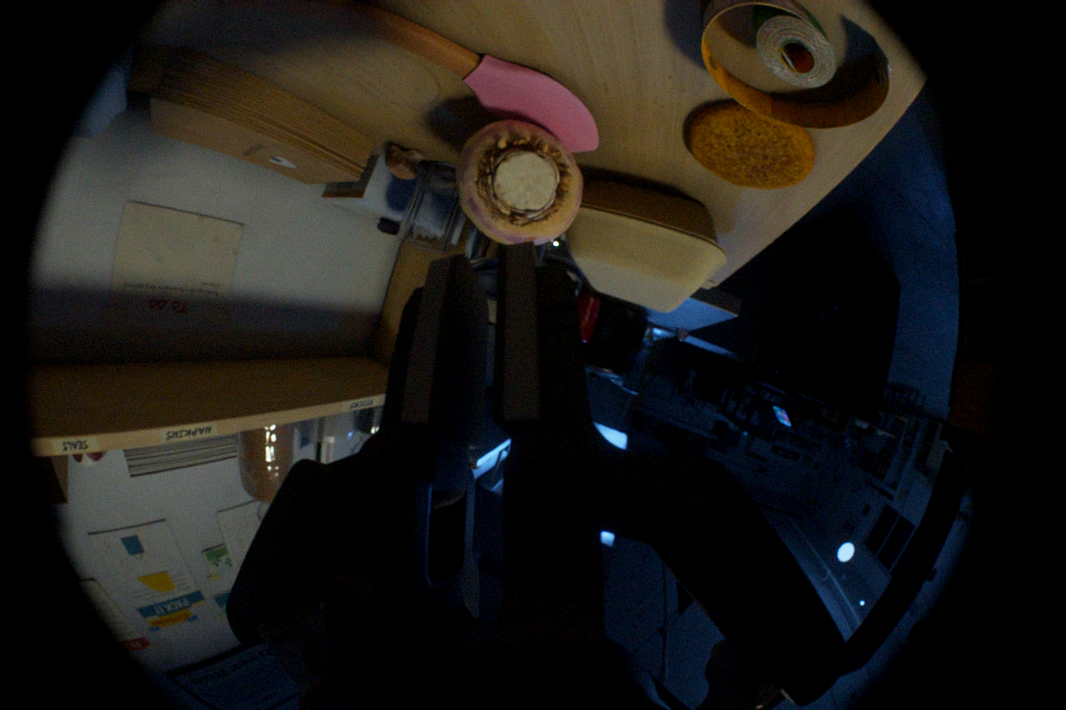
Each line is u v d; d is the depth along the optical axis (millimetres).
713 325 1564
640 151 177
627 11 67
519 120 170
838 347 1050
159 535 190
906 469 1876
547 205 169
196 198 211
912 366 1268
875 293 875
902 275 698
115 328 141
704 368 4119
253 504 406
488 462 1650
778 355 1913
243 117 139
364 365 553
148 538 163
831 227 878
